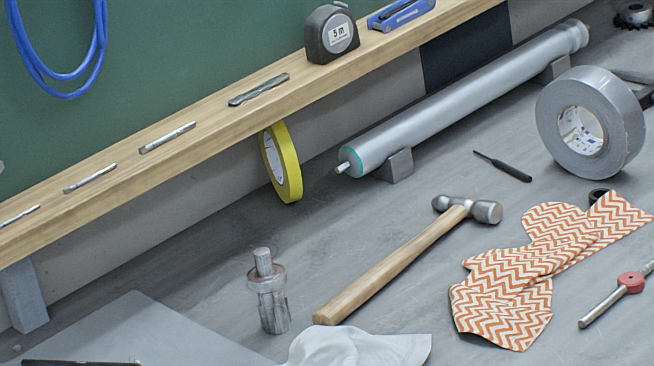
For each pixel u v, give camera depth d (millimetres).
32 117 1901
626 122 2031
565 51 2387
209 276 2051
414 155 2258
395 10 2187
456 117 2259
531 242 1996
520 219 2051
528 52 2346
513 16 2530
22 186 1916
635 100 2050
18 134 1894
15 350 1961
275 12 2119
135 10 1964
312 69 2097
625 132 2032
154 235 2148
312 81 2027
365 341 1805
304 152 2297
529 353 1784
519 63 2330
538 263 1912
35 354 1948
